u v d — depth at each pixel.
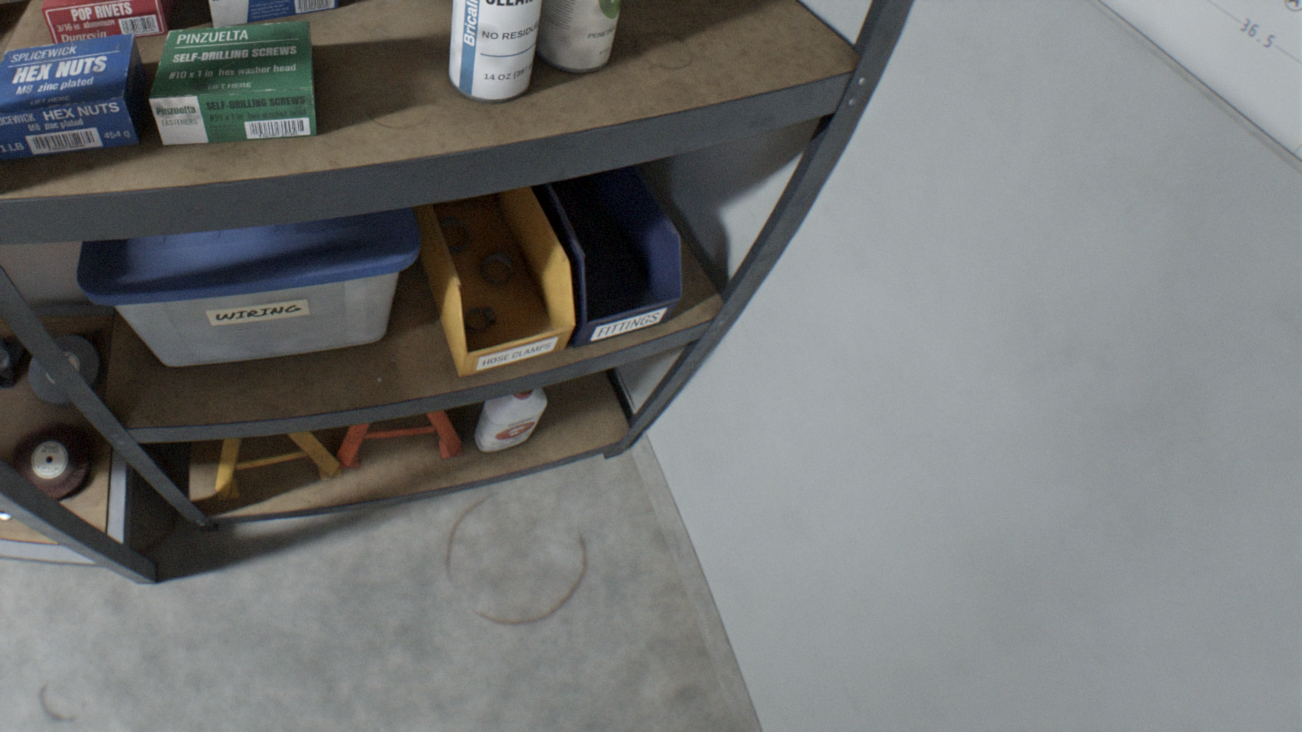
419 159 0.420
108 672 0.656
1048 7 0.281
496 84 0.452
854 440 0.456
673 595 0.716
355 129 0.448
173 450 1.053
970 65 0.365
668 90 0.460
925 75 0.418
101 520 0.780
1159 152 0.176
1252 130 0.109
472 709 0.606
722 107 0.443
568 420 0.980
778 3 0.558
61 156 0.433
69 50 0.471
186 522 0.925
